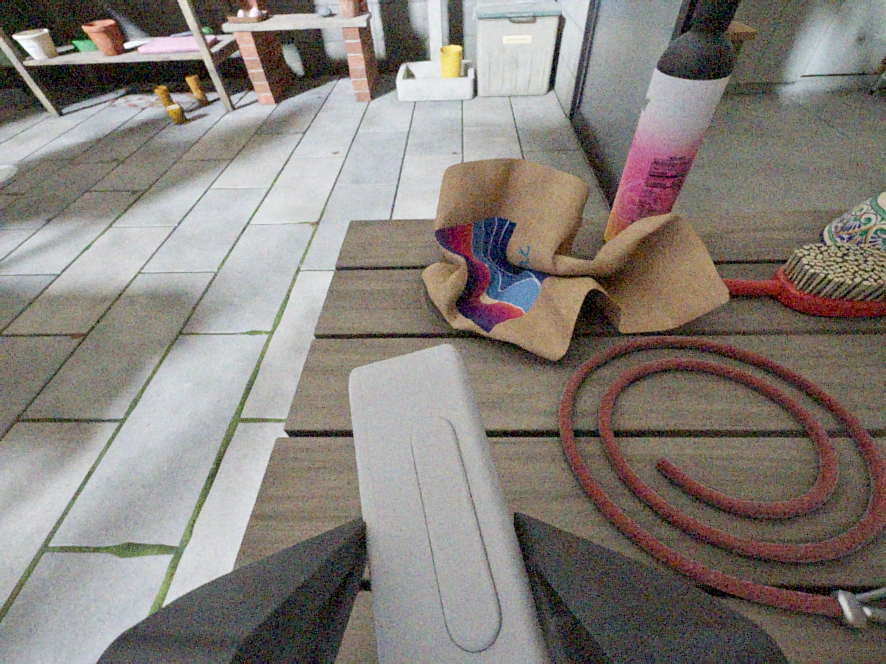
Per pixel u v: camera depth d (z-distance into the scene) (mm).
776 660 56
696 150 325
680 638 59
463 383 141
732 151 1889
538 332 325
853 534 227
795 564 225
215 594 72
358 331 356
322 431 294
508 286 371
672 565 222
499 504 120
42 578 792
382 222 472
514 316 344
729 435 287
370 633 211
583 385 310
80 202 1787
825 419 284
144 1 2611
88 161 2071
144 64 2886
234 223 1627
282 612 70
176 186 1856
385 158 1974
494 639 101
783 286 353
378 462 128
